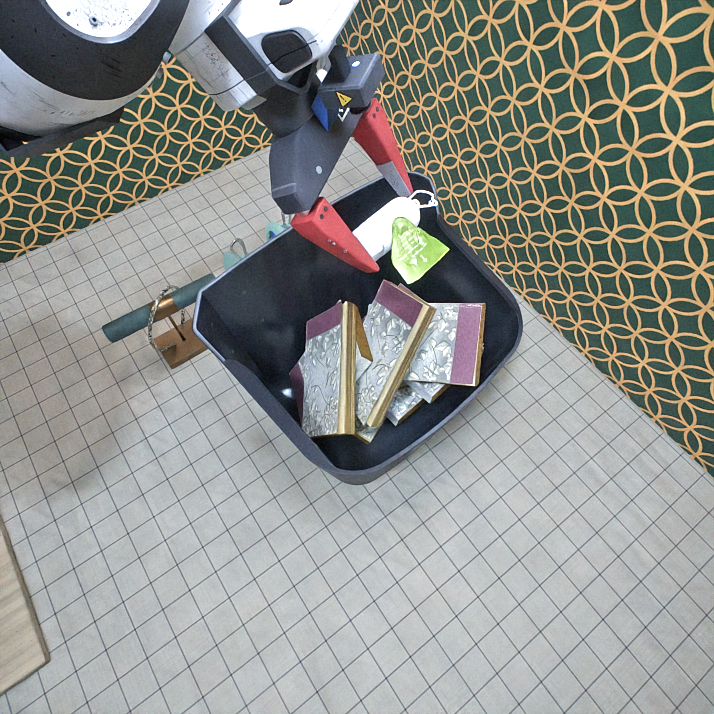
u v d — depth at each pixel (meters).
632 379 0.744
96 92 0.250
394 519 0.677
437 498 0.692
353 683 0.584
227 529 0.669
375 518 0.678
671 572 0.648
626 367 0.741
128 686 0.580
